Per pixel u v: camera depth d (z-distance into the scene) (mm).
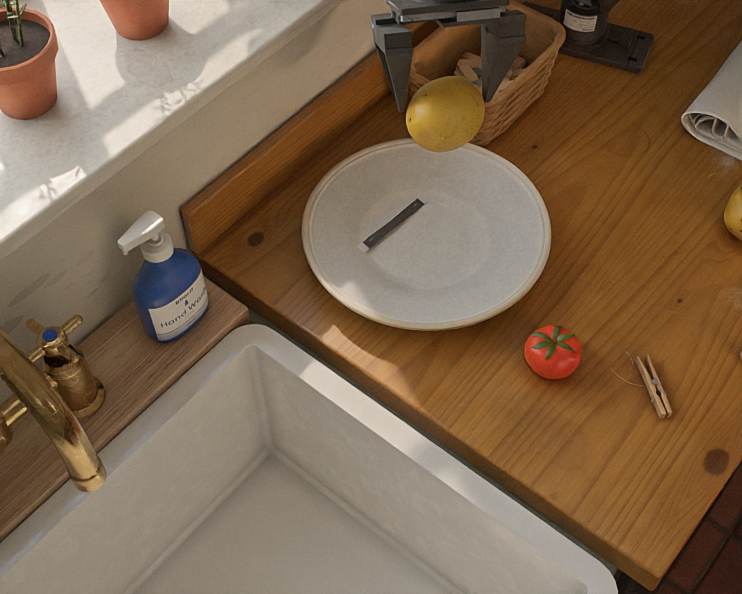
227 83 1035
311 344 1123
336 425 1104
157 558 1201
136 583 1186
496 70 968
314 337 1107
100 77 1023
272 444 1284
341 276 1114
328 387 1078
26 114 981
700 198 1222
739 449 1023
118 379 1073
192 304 1081
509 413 1048
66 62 1036
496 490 1008
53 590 1047
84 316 1093
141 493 1090
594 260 1166
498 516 992
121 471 1033
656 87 1337
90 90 1012
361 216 1179
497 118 1238
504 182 1193
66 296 1051
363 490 1177
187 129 1064
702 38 1394
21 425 1040
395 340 1102
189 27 1069
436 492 1042
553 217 1205
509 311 1124
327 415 1103
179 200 1119
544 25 1291
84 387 1019
